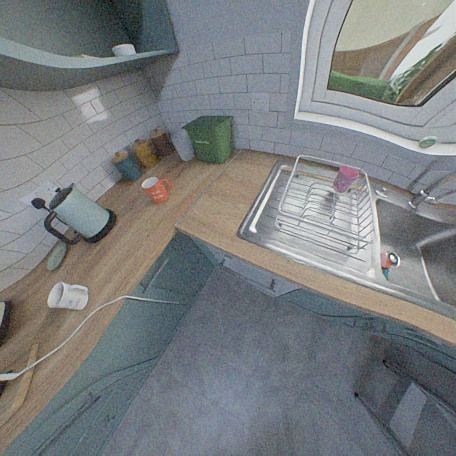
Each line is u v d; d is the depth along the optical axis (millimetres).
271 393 671
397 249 486
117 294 369
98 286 387
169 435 577
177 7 350
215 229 474
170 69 568
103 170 666
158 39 433
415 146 377
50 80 287
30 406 221
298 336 890
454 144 357
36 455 291
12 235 379
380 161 475
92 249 481
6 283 398
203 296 1149
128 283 389
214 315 1051
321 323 914
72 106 419
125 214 575
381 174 510
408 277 403
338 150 549
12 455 254
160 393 701
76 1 355
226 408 633
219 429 571
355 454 508
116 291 375
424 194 355
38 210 426
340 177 437
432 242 402
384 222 521
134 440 586
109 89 516
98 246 486
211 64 493
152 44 457
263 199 528
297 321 953
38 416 256
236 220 487
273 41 342
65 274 420
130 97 628
